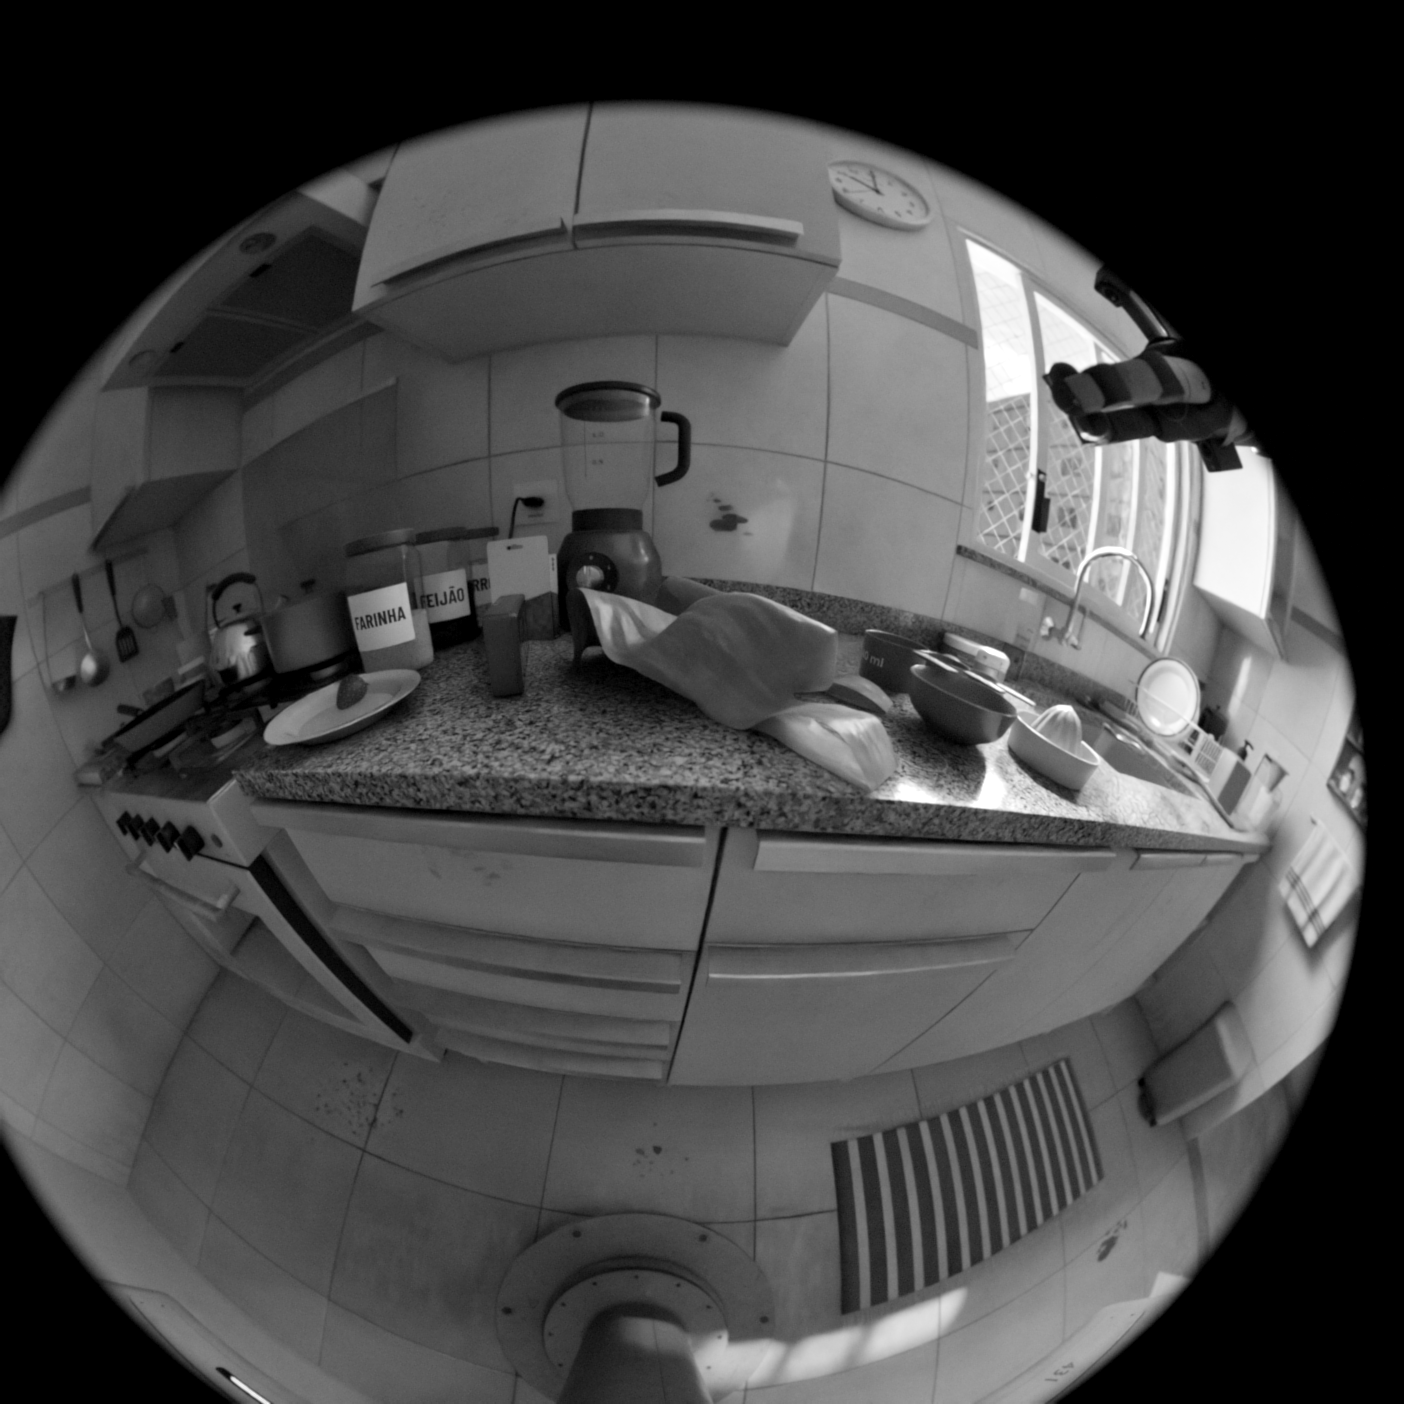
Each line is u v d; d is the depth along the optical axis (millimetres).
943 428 376
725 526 587
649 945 377
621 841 248
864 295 217
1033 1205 350
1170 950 452
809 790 228
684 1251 469
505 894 346
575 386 309
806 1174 612
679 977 361
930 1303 258
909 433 406
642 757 254
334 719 310
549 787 238
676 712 311
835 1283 380
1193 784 332
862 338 293
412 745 270
